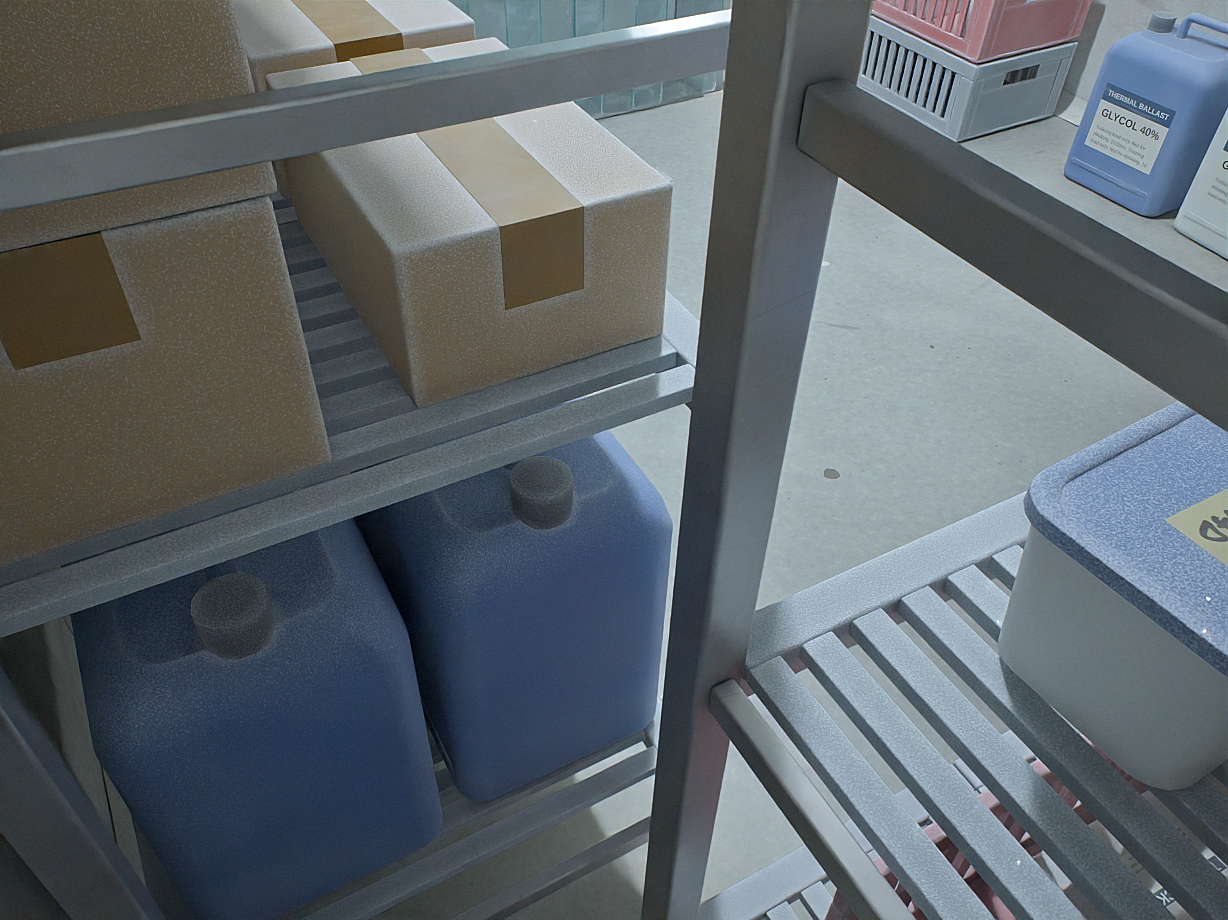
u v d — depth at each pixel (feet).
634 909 3.182
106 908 1.814
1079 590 1.427
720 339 1.176
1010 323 5.632
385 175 1.763
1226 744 1.376
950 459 4.783
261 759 2.053
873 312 5.688
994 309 5.732
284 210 2.323
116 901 1.815
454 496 2.248
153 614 1.988
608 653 2.521
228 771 2.027
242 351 1.480
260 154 1.138
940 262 6.098
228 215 1.344
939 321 5.634
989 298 5.815
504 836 2.663
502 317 1.762
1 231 1.221
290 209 2.327
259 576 2.064
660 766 1.887
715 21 1.334
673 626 1.600
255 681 1.941
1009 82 7.845
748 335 1.127
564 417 1.800
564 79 1.266
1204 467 1.504
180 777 1.968
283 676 1.960
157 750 1.896
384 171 1.774
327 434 1.799
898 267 6.047
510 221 1.654
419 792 2.427
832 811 1.463
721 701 1.597
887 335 5.525
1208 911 1.375
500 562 2.157
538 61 1.235
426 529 2.200
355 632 2.012
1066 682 1.534
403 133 1.206
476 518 2.199
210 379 1.483
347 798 2.290
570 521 2.221
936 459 4.781
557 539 2.206
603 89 1.303
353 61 2.129
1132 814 1.473
